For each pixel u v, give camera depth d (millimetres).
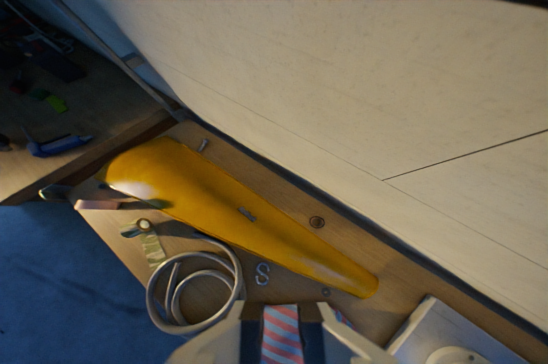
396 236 307
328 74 105
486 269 202
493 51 58
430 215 174
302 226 319
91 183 414
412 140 109
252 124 261
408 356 252
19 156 409
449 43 63
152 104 456
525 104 64
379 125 115
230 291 311
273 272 320
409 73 79
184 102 416
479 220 136
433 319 268
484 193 111
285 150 271
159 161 375
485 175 99
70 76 498
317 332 61
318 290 305
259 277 317
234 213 308
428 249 264
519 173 87
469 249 186
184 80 277
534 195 92
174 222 366
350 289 286
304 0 79
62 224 1230
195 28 145
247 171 406
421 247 276
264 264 321
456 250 207
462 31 59
